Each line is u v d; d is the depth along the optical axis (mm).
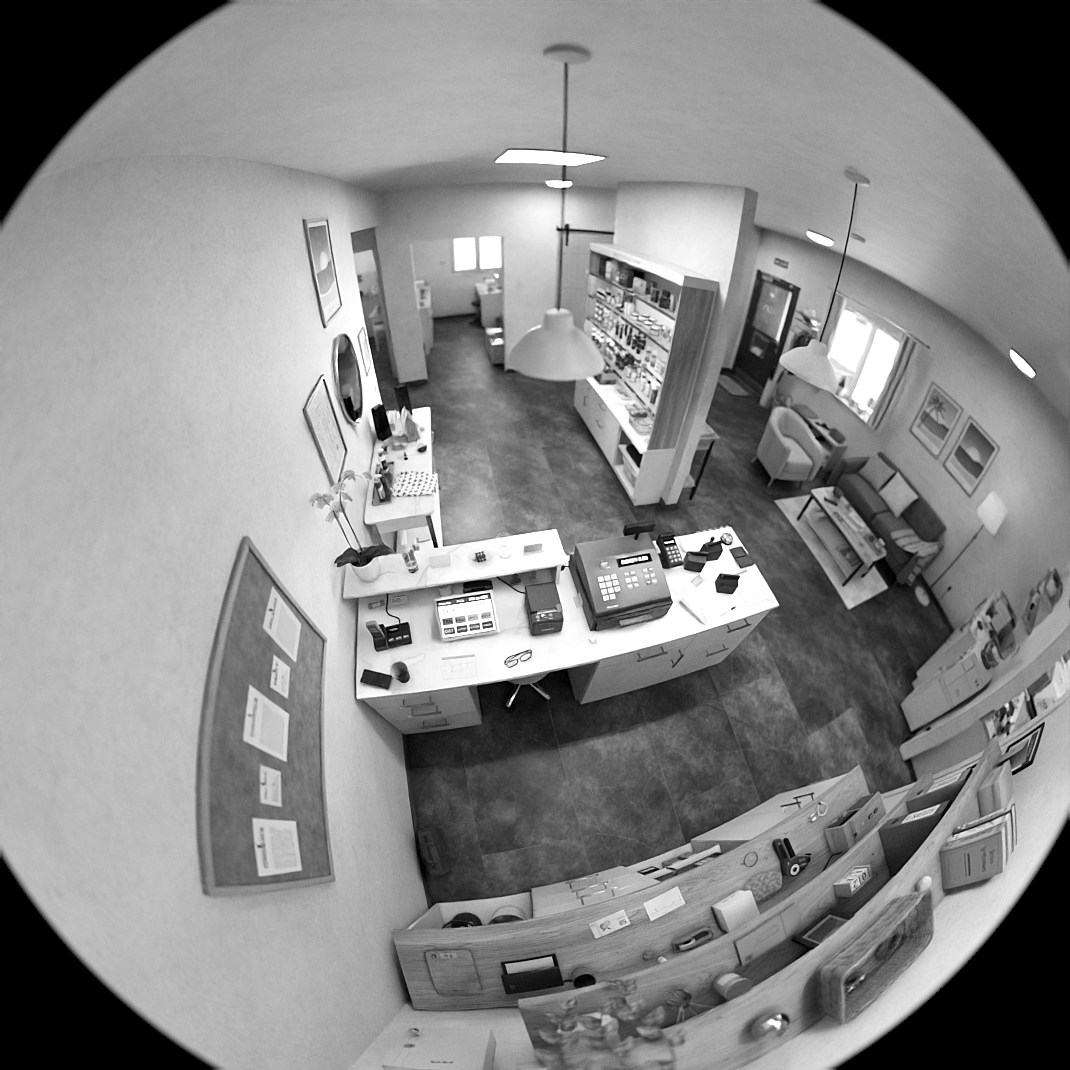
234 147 408
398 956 818
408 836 1592
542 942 825
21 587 159
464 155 1471
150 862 220
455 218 3587
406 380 5198
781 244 3714
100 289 247
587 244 4082
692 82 317
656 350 3012
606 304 3567
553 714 2293
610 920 875
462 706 1816
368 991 504
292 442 1257
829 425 4106
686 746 2103
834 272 3052
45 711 155
